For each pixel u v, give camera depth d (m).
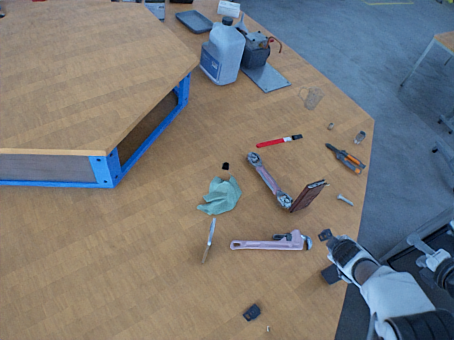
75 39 0.996
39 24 1.033
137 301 0.731
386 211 2.151
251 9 3.872
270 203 0.980
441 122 3.087
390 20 4.873
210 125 1.148
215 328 0.723
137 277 0.768
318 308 0.793
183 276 0.792
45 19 1.060
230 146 1.100
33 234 0.780
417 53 4.187
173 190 0.949
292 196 1.012
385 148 2.591
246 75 1.388
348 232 0.961
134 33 1.069
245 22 1.735
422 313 0.267
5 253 0.730
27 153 0.703
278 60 1.524
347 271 0.504
